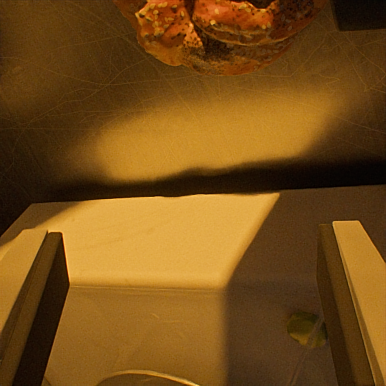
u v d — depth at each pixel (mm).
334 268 97
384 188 305
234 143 346
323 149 325
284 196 329
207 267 309
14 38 367
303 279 281
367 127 308
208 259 313
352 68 295
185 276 311
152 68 340
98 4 331
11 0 352
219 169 360
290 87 313
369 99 300
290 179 344
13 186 442
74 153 400
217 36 280
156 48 297
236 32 273
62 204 407
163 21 286
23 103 393
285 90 315
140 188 393
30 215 412
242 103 329
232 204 340
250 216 326
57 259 104
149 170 382
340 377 89
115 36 338
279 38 271
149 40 294
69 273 349
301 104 316
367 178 324
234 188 363
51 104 384
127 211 373
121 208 378
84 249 360
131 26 330
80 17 340
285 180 346
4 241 399
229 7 268
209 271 306
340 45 291
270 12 263
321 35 292
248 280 294
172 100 346
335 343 92
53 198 432
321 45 294
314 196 319
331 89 305
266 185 353
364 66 292
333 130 317
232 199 343
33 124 400
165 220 352
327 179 334
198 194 362
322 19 287
